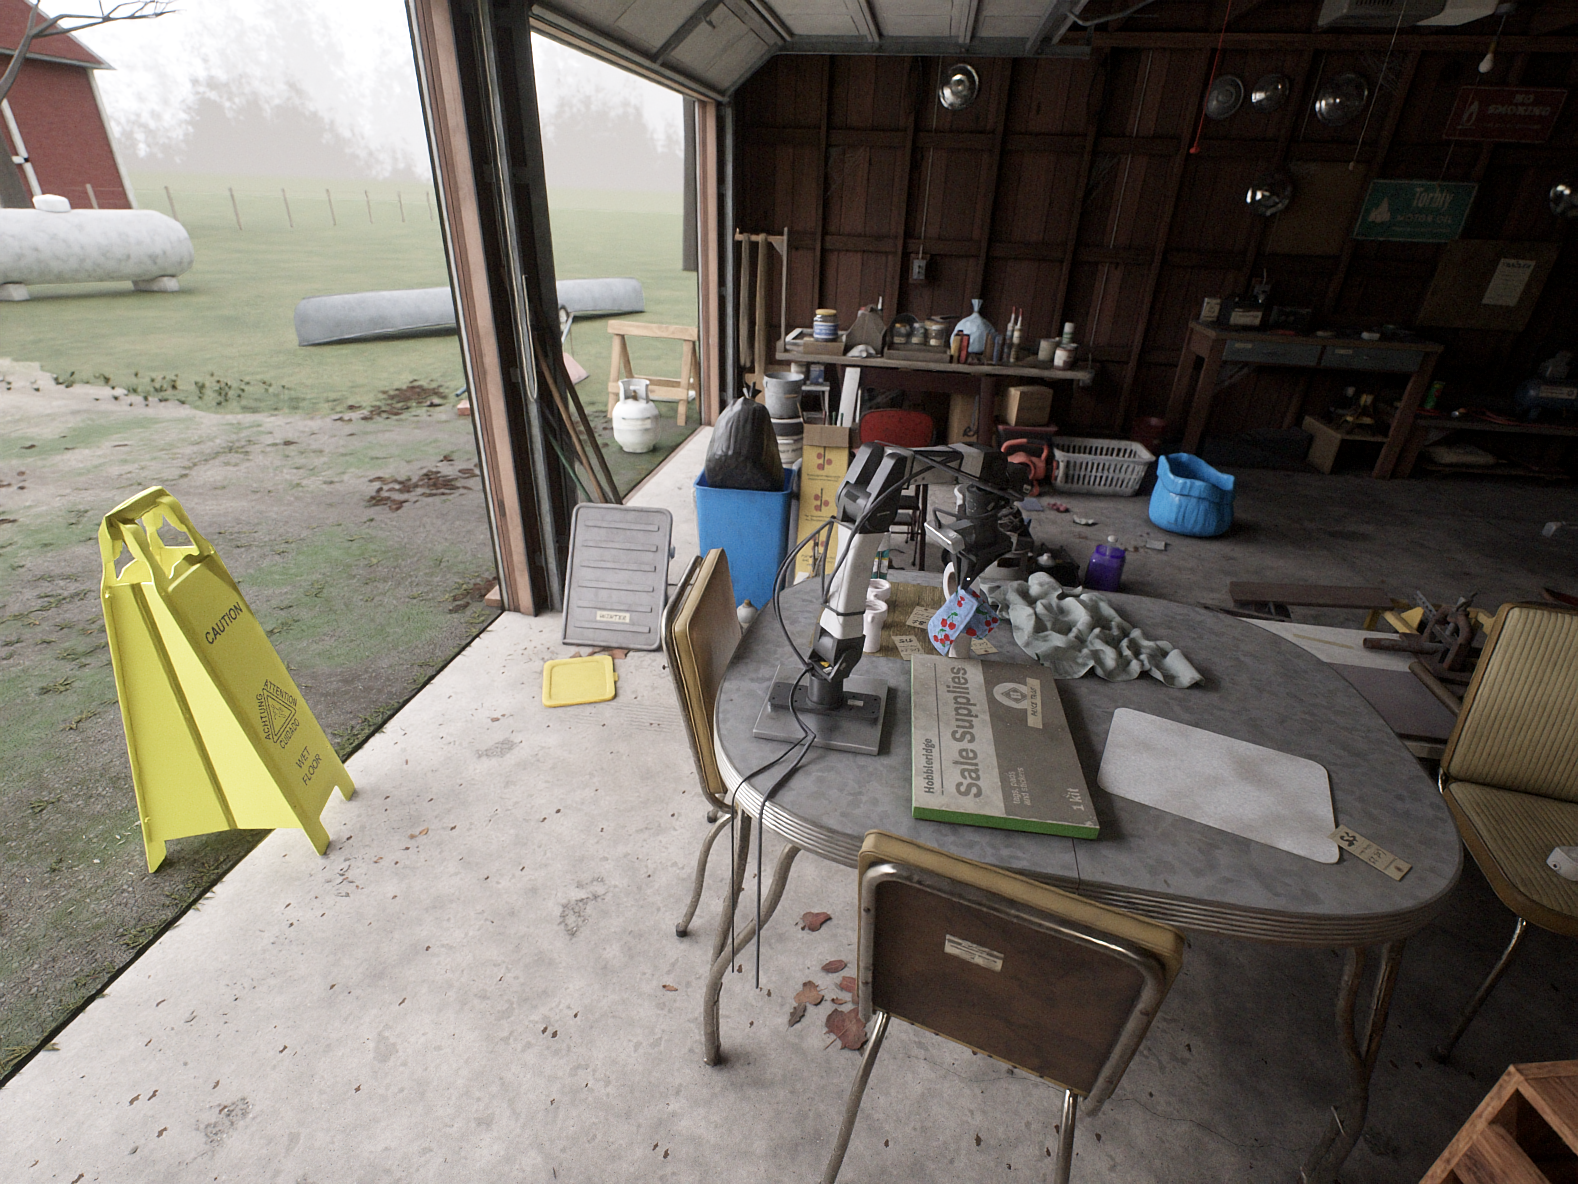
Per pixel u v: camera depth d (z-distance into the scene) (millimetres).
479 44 2338
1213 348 5110
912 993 1150
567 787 2294
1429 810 1219
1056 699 1405
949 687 1428
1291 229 5290
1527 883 1490
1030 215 5518
